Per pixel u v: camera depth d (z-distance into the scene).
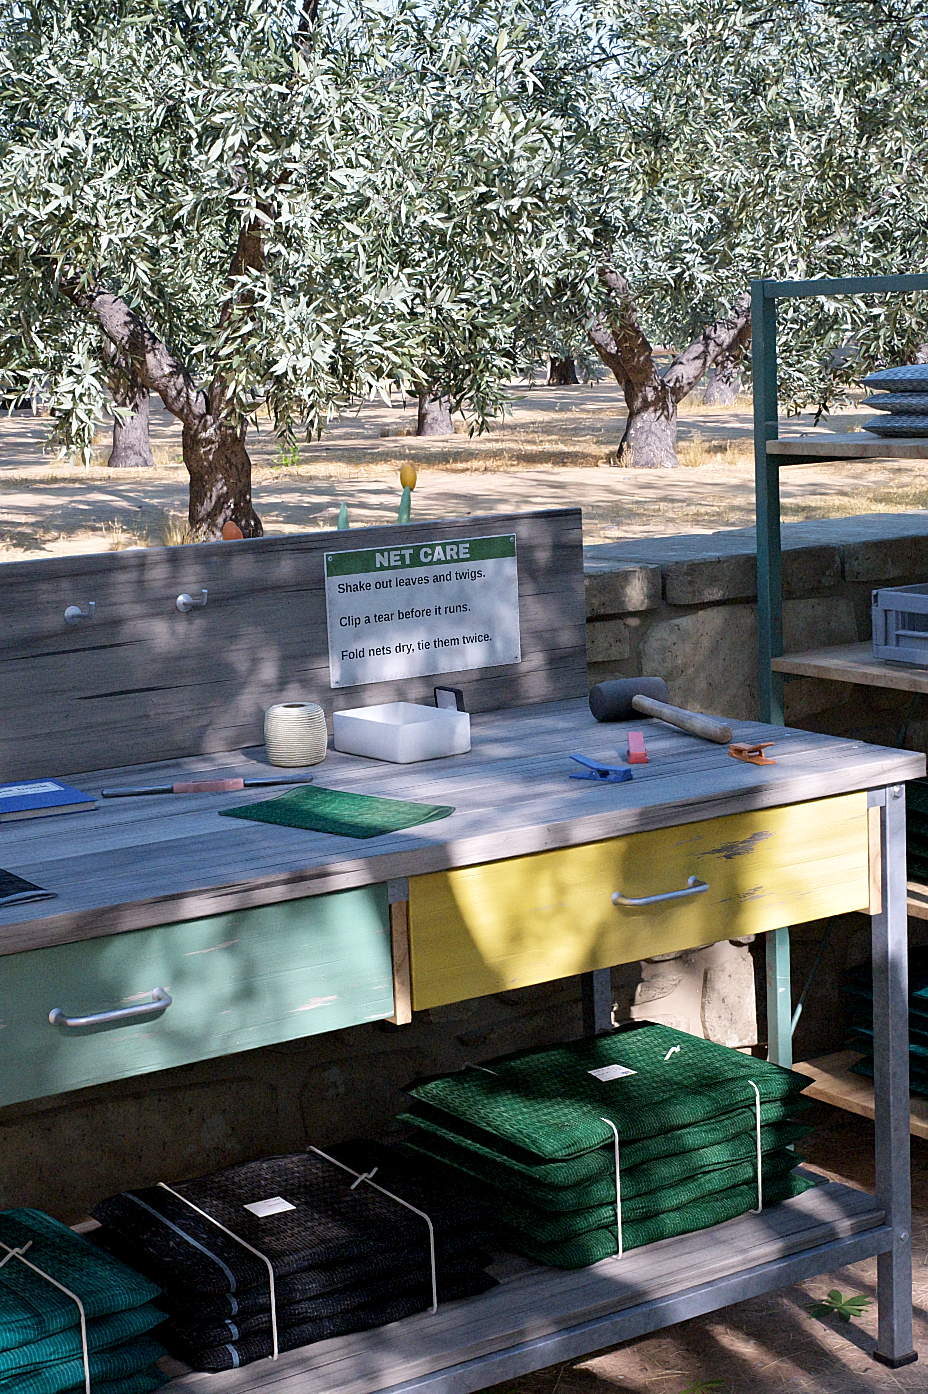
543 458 23.642
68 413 15.659
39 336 16.088
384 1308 2.925
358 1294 2.896
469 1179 3.218
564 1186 3.042
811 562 4.017
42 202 13.957
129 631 3.275
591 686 3.805
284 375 15.322
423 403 30.830
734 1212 3.206
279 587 3.398
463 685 3.593
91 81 14.620
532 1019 3.806
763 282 3.821
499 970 2.811
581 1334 2.944
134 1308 2.753
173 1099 3.463
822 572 4.032
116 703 3.276
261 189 14.244
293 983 2.654
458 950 2.774
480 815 2.865
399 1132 3.714
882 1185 3.234
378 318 14.019
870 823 3.122
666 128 12.629
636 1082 3.228
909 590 3.810
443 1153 3.245
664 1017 3.971
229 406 16.172
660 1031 3.443
